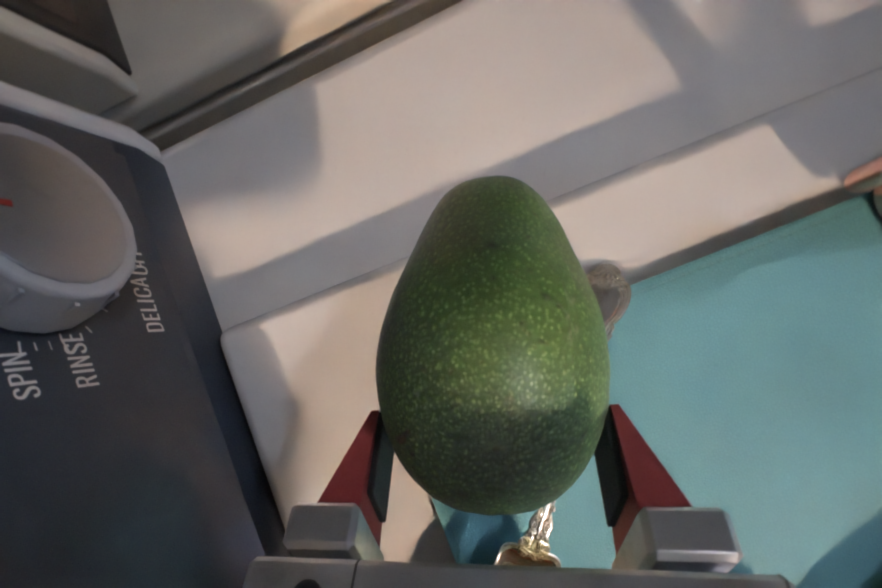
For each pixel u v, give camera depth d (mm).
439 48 233
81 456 182
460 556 230
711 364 203
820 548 202
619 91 221
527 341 103
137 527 193
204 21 252
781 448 201
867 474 197
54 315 166
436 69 234
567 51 224
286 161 252
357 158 245
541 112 228
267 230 257
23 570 157
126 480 194
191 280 253
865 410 195
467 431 105
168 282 237
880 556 199
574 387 105
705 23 213
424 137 238
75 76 235
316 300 235
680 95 217
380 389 123
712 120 216
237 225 260
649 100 220
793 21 207
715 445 206
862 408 195
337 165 247
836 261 191
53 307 162
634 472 113
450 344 105
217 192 260
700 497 209
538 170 231
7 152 154
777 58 210
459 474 109
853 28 204
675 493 108
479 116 233
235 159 256
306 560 100
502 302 105
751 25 210
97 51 240
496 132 232
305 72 285
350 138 245
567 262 117
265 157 253
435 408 106
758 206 197
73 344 189
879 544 199
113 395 198
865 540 199
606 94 223
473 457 106
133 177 236
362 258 250
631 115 222
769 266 195
